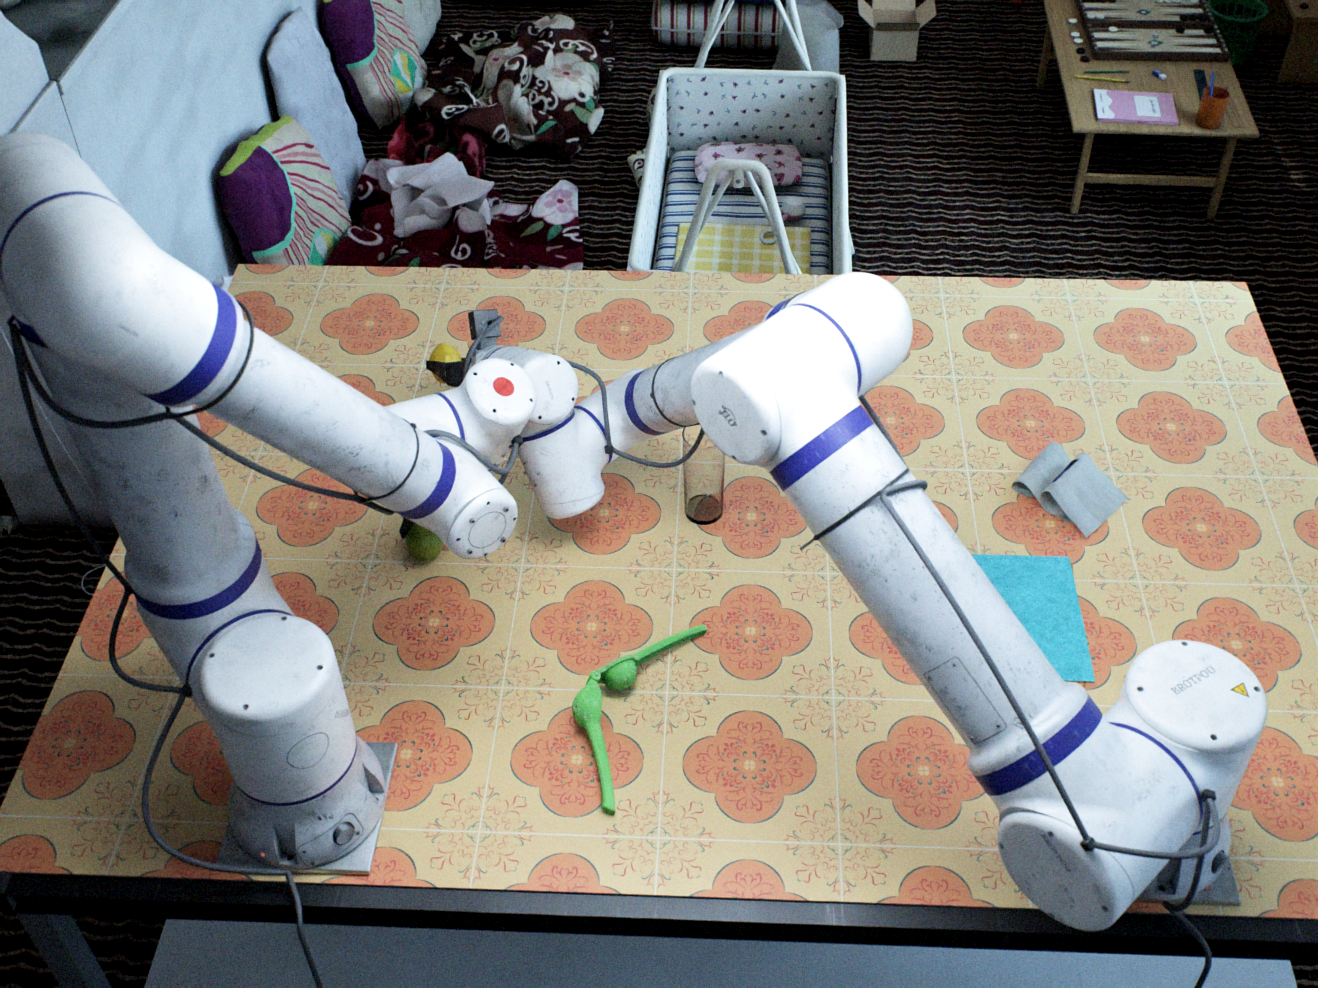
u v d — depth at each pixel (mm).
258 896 1828
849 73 4998
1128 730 1649
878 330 1681
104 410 1530
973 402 2481
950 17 5282
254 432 1517
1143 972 2389
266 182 3757
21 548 3431
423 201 4147
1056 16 4636
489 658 2093
